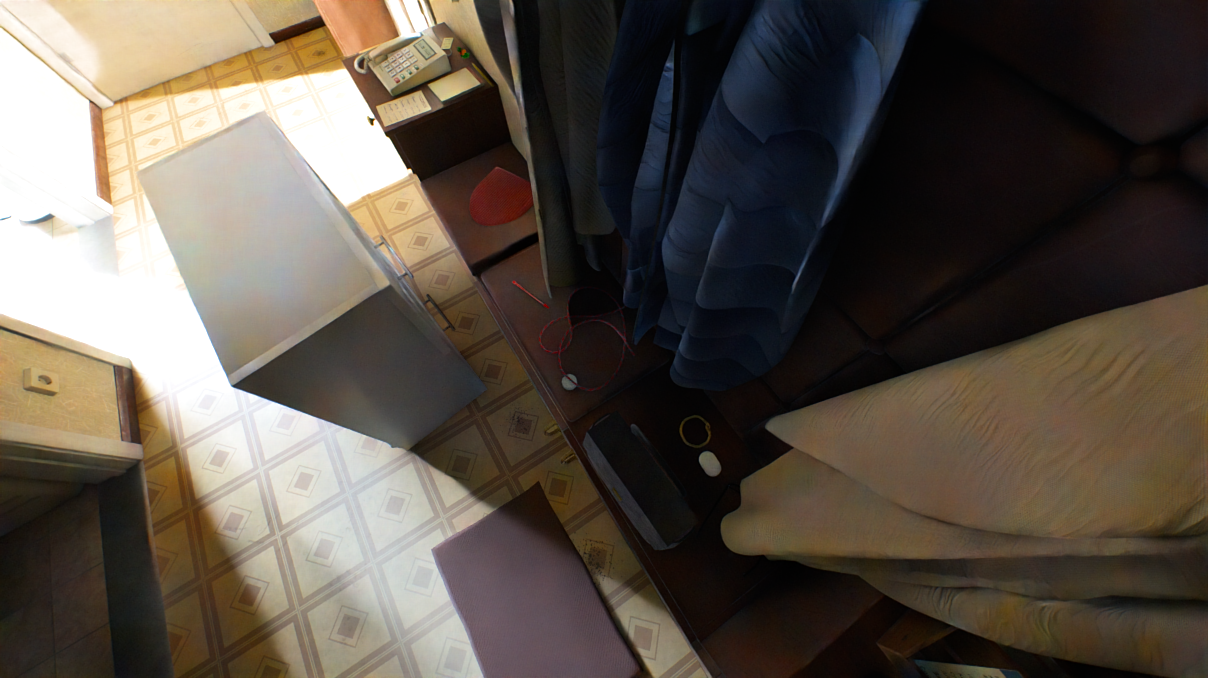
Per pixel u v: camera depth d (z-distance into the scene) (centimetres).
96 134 220.3
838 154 31.4
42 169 174.0
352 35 231.1
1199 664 23.0
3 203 186.4
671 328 68.6
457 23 133.7
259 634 123.7
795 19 25.6
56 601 128.8
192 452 148.2
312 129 221.4
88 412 139.4
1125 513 20.9
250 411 154.3
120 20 215.7
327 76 241.2
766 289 48.3
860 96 27.0
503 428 148.6
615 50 34.9
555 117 66.6
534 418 149.8
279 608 126.5
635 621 122.4
